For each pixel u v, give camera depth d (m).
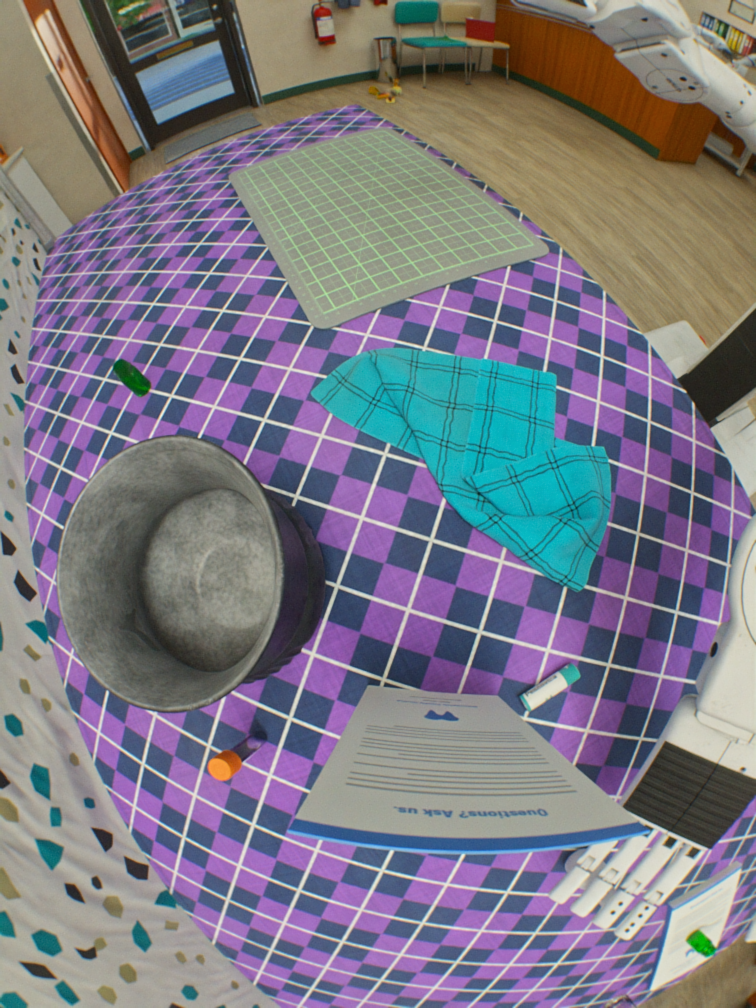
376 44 1.826
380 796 0.102
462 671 0.280
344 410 0.344
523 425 0.325
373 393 0.347
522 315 0.367
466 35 1.803
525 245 0.396
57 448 0.361
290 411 0.349
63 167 1.277
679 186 1.662
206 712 0.278
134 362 0.383
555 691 0.257
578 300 0.372
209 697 0.163
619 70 1.367
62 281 0.459
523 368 0.346
